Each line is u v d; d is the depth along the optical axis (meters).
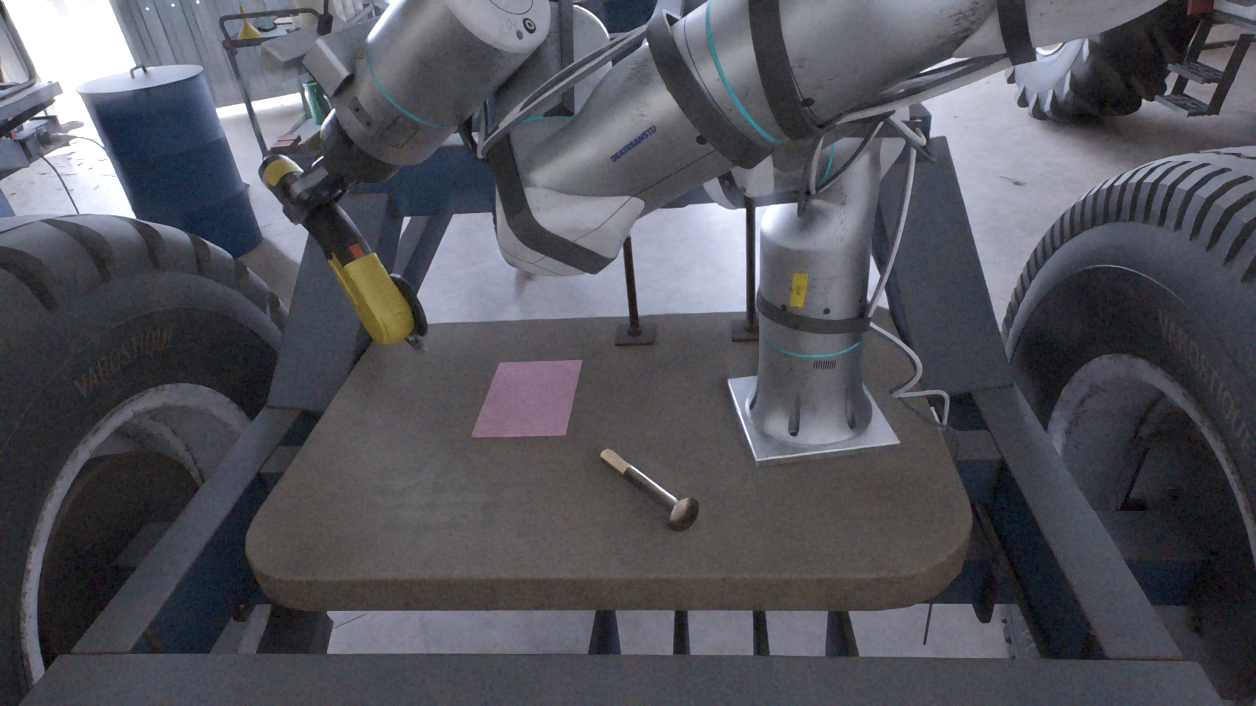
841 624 0.991
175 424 1.370
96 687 0.830
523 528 0.895
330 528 0.922
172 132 3.292
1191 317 0.864
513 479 0.968
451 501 0.943
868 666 0.772
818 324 0.878
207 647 0.996
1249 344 0.778
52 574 1.076
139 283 1.122
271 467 1.119
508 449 1.019
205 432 1.390
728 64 0.478
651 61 0.515
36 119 3.761
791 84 0.465
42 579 1.064
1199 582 1.034
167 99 3.241
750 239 1.129
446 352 1.241
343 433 1.080
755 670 0.778
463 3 0.543
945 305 1.171
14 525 0.921
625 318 1.285
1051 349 1.249
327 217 0.798
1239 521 0.951
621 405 1.081
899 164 1.243
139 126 3.232
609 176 0.552
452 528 0.904
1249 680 0.950
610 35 1.973
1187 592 1.049
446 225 1.825
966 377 1.138
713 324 1.245
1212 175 0.883
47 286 0.985
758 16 0.457
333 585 0.859
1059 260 1.188
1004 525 1.015
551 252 0.599
